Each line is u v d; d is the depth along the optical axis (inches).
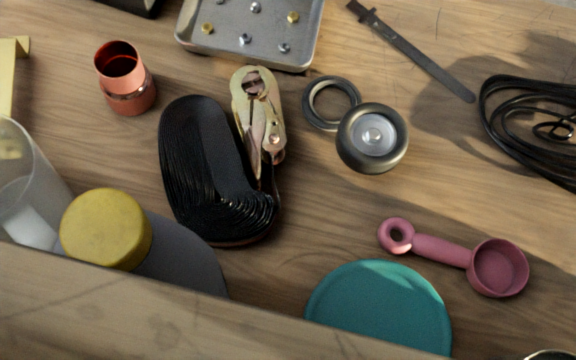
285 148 19.82
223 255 18.39
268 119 18.48
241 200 17.85
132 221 9.02
